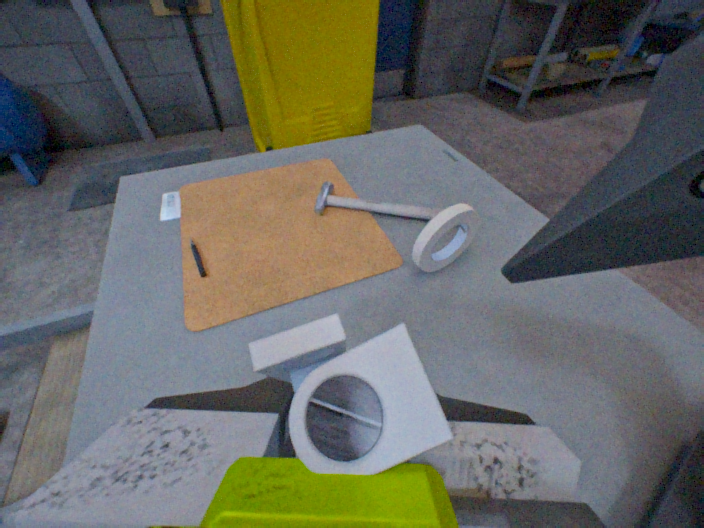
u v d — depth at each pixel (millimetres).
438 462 64
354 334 441
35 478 793
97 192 1998
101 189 2022
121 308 467
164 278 509
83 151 2378
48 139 2292
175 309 467
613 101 3261
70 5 1886
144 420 71
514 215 638
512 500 65
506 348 429
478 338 439
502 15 2925
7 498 766
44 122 2034
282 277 510
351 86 1957
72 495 52
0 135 1774
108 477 56
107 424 357
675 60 71
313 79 1817
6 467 974
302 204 651
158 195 671
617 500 315
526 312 471
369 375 50
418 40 2917
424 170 759
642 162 66
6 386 1145
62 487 53
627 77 3835
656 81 73
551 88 3533
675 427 363
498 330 449
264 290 490
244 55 1814
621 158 72
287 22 1565
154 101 2378
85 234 1725
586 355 423
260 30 1535
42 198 1952
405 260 544
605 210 69
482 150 2477
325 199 625
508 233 598
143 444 63
